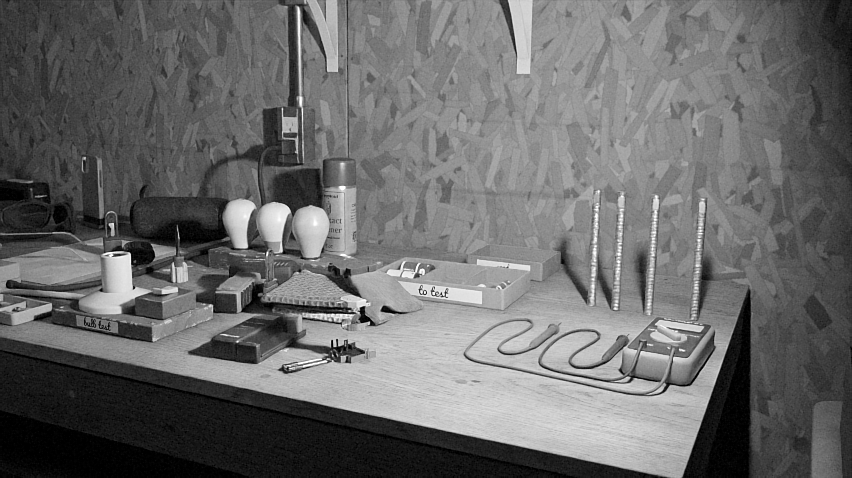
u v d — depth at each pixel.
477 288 1.133
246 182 1.690
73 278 1.272
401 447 0.785
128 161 1.820
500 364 0.906
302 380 0.862
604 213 1.380
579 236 1.406
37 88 1.901
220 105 1.684
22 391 1.013
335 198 1.417
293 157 1.573
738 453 1.354
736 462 1.358
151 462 1.955
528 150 1.418
